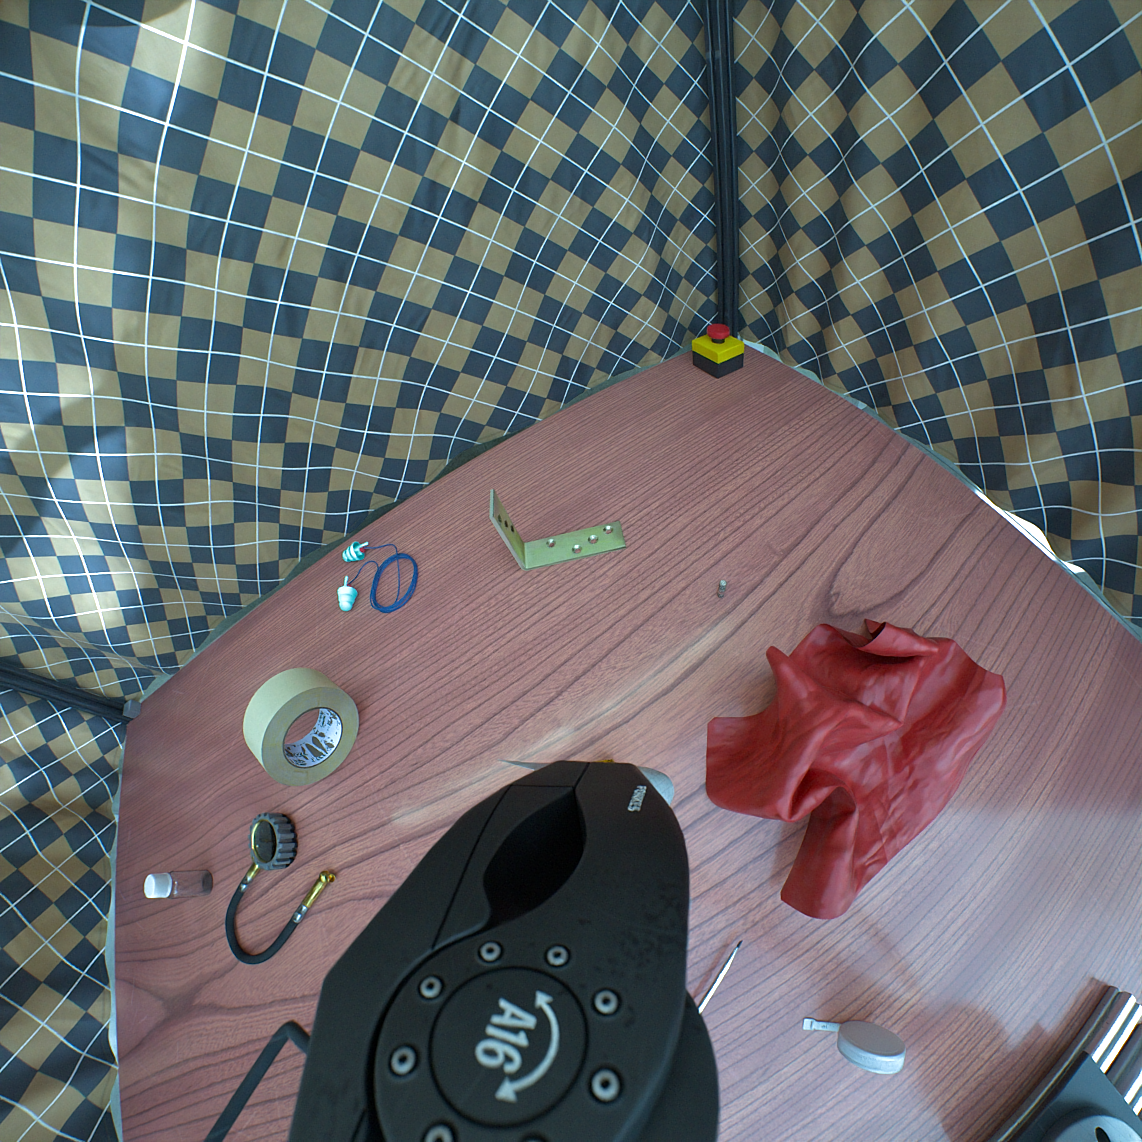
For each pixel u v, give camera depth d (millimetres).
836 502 448
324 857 323
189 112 156
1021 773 225
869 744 293
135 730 471
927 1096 109
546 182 388
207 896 295
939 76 163
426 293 420
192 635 534
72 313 191
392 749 390
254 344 343
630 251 506
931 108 190
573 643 424
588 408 646
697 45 288
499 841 80
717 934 236
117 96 113
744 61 293
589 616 438
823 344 537
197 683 502
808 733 238
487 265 431
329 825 345
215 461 403
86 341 216
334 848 329
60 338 198
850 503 443
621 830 83
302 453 479
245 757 409
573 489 547
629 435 587
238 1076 168
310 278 337
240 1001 219
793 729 251
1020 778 223
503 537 428
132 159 150
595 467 562
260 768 396
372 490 591
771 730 296
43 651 344
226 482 436
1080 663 250
